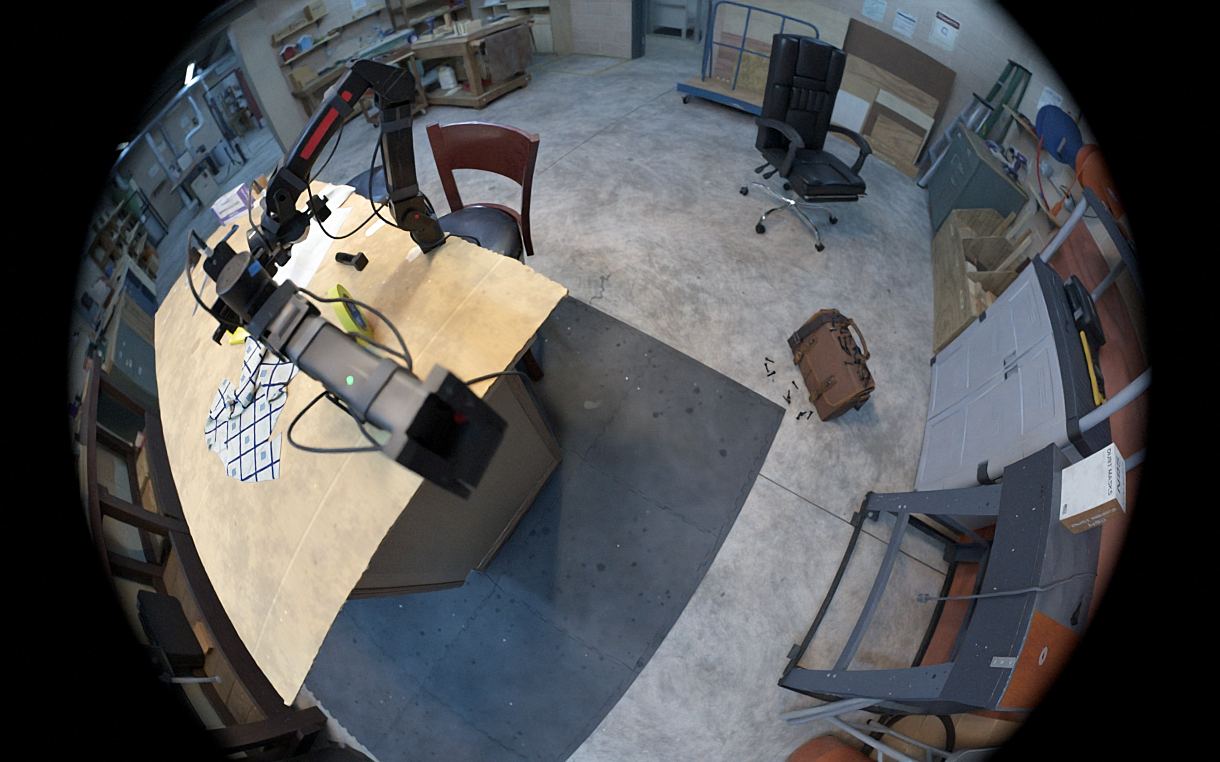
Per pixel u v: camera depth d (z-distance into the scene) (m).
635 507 1.345
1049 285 0.667
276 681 0.301
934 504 0.839
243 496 0.458
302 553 0.425
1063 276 0.828
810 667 1.011
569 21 3.408
